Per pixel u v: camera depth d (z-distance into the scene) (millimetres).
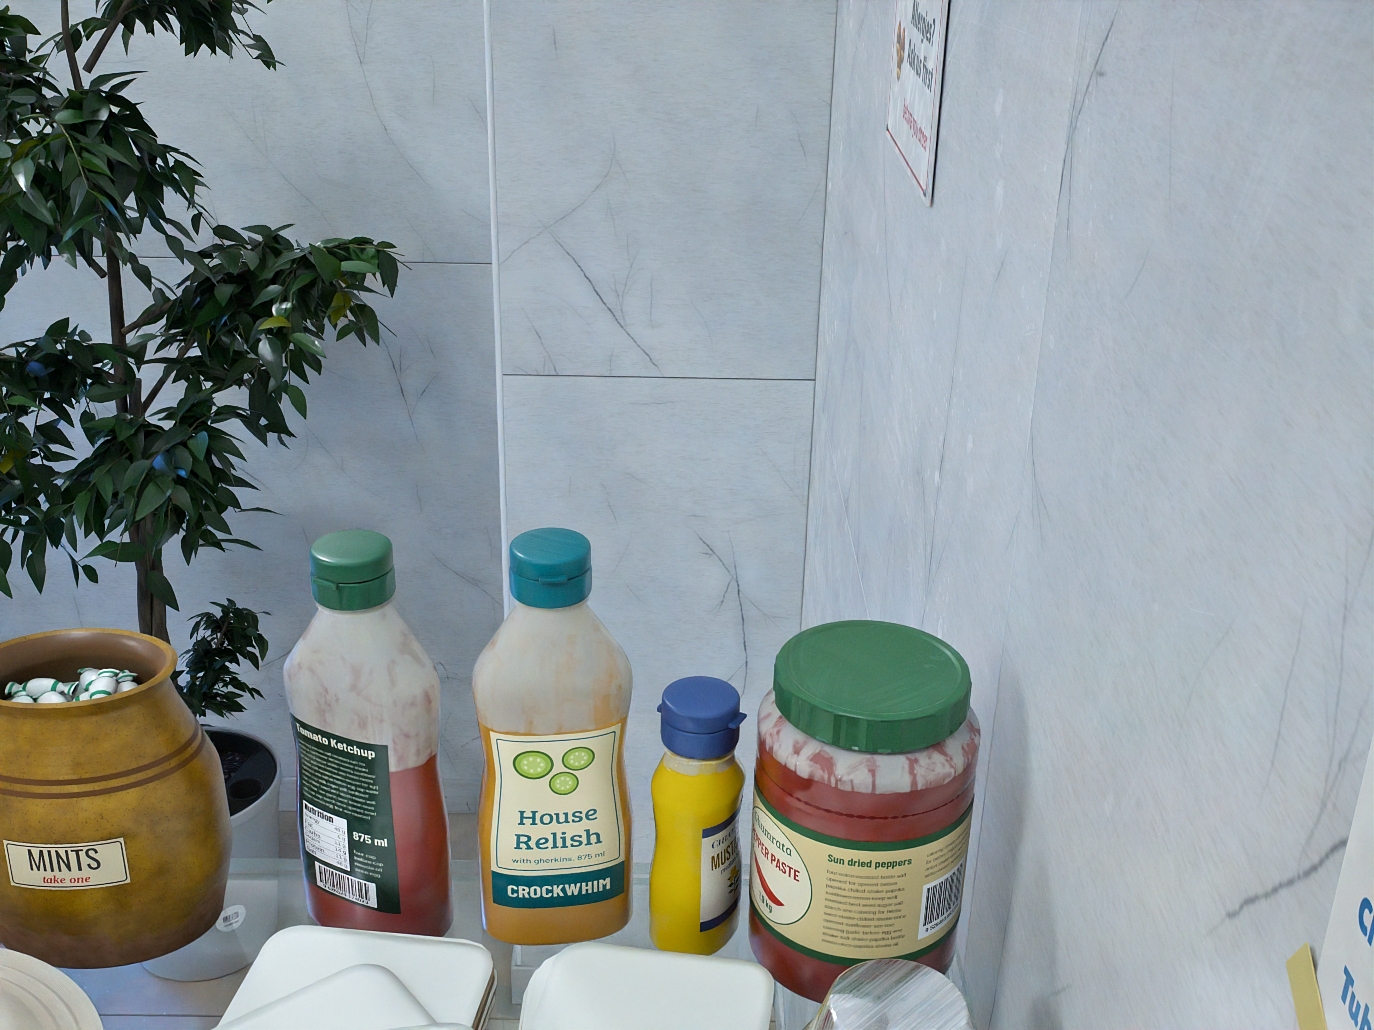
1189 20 610
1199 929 582
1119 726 688
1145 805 650
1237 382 553
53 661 907
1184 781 602
